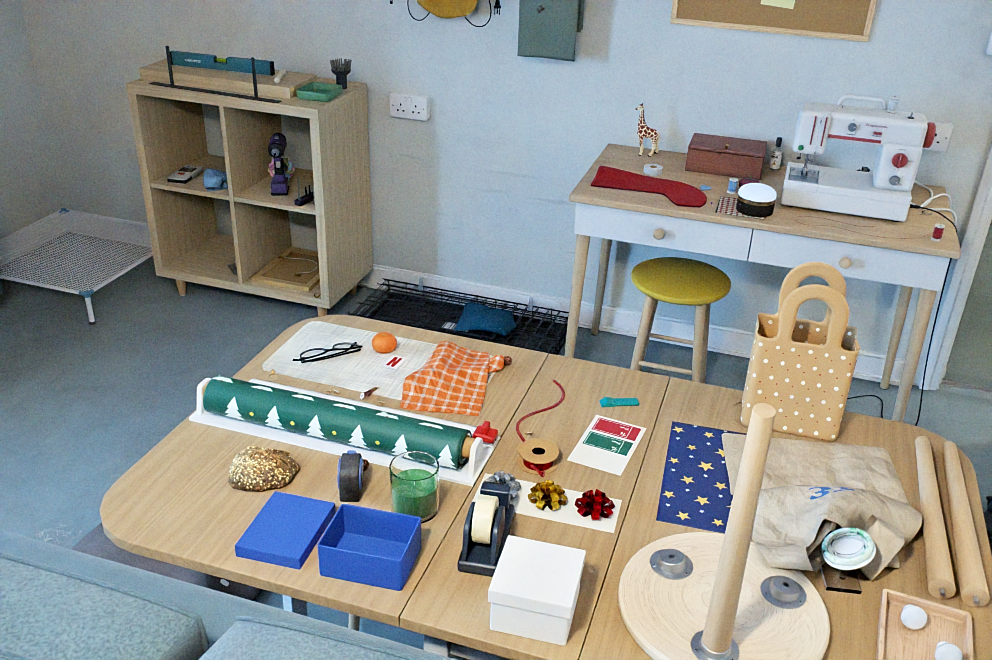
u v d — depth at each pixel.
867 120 2.687
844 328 1.663
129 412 3.064
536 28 3.121
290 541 1.453
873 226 2.720
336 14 3.441
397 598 1.386
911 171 2.699
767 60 3.049
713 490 1.634
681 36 3.099
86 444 2.908
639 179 2.983
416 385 1.864
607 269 3.489
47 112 4.054
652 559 1.440
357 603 1.375
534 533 1.520
